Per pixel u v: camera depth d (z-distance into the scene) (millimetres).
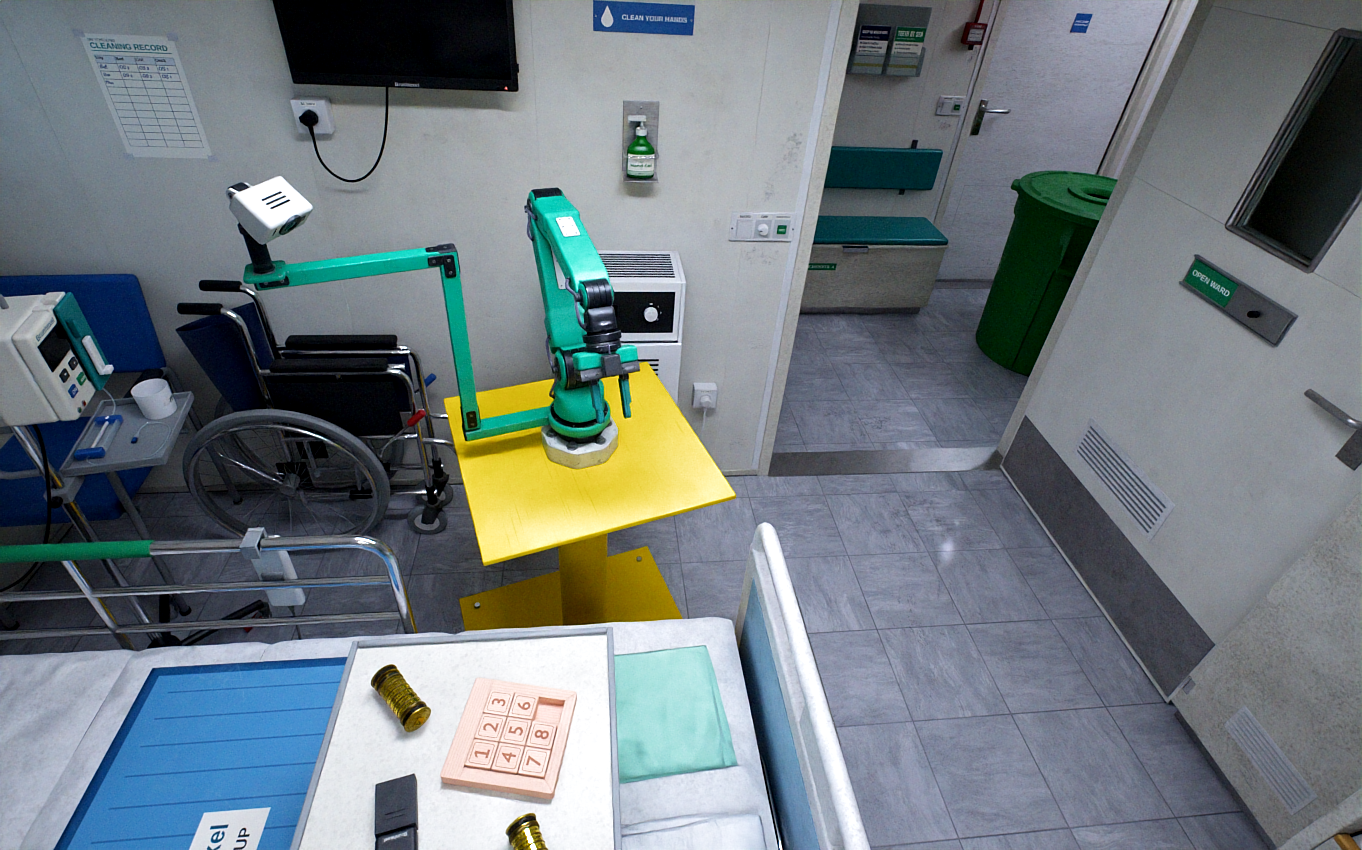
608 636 1085
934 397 3282
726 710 1290
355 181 1866
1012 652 2181
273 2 1566
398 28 1620
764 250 2189
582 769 928
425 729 959
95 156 1822
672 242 2140
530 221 1433
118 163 1838
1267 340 1724
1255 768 1726
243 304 2115
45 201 1877
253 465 2489
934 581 2391
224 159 1860
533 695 985
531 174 1969
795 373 3377
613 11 1743
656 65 1832
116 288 1969
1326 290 1596
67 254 1968
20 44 1657
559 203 1393
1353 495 1545
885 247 3610
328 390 2021
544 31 1757
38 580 2184
